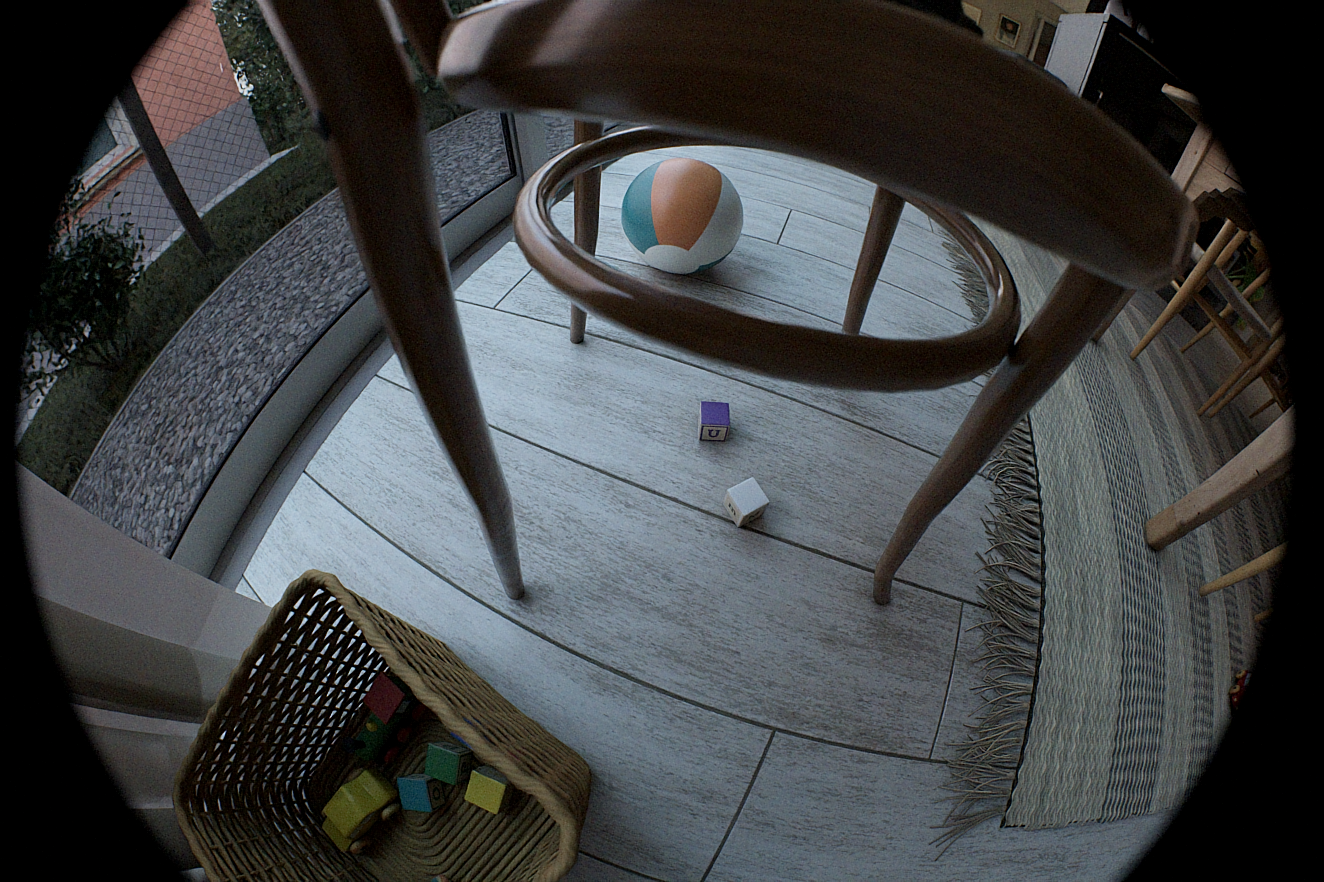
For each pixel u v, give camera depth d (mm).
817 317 674
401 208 96
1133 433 552
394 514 474
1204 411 575
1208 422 595
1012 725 306
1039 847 197
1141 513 442
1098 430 550
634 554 458
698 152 1115
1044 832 208
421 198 100
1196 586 330
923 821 267
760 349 152
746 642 404
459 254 778
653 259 646
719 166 1046
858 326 485
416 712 318
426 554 448
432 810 254
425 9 80
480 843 262
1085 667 322
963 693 347
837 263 776
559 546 461
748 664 391
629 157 1080
